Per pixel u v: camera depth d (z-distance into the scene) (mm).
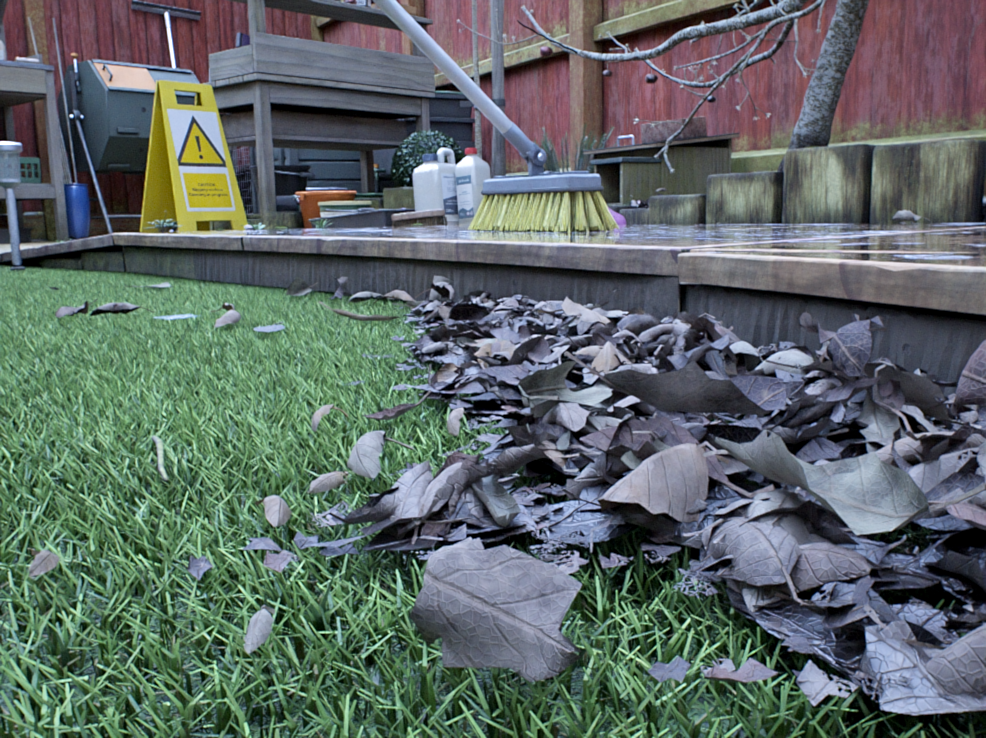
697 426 343
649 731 215
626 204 2830
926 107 2618
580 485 327
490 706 221
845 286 555
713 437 332
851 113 2831
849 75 2822
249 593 275
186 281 1609
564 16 4084
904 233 1130
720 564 263
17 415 550
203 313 1124
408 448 418
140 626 258
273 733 219
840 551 236
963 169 1778
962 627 224
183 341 841
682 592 271
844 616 221
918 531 351
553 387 391
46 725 202
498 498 315
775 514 262
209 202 3389
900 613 228
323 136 3703
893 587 251
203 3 5946
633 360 556
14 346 843
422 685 235
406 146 3640
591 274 862
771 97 3108
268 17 6306
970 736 194
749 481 389
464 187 2775
